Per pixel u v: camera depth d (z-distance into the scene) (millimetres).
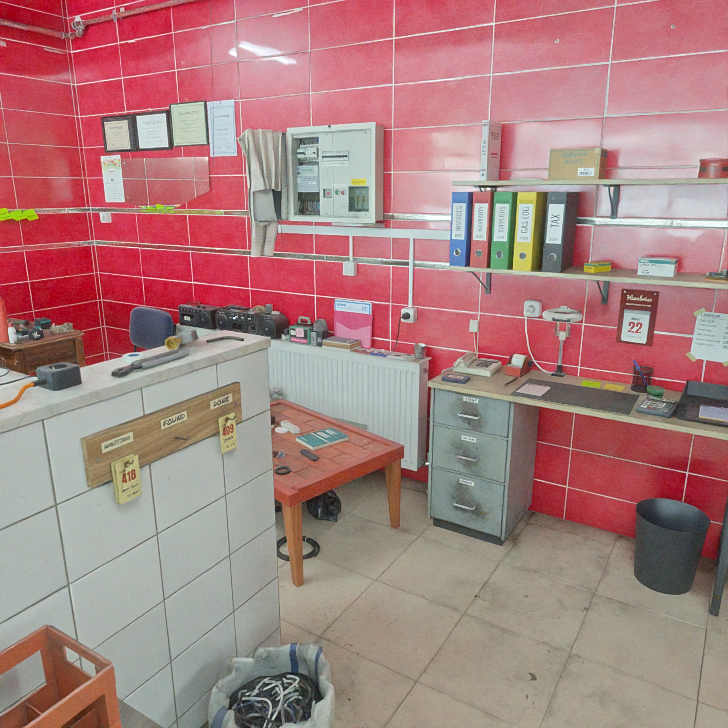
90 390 1380
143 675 1645
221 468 1787
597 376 2806
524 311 2870
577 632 2281
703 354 2553
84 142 4305
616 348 2733
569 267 2679
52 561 1364
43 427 1300
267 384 1910
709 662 2135
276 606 2129
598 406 2441
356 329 3419
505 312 2967
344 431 3075
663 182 2265
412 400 3207
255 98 3447
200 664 1834
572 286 2770
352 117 3154
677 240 2506
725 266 2439
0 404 1291
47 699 1269
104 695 1139
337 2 3047
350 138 3080
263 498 1977
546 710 1945
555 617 2361
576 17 2508
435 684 2043
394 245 3200
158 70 3779
